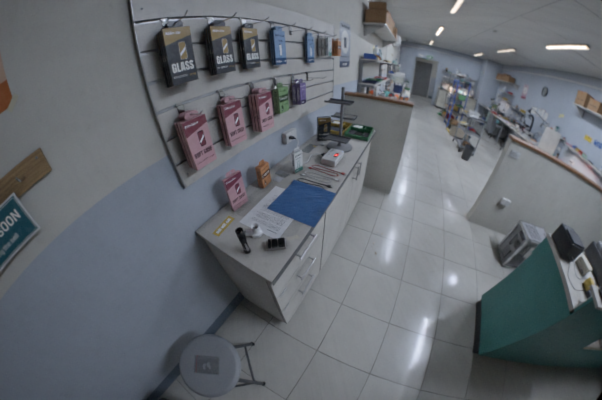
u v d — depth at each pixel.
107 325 0.431
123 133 0.415
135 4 0.250
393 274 1.452
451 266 1.413
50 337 0.201
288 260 0.672
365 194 2.288
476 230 1.686
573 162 1.256
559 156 1.672
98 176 0.379
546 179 0.967
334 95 1.673
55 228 0.272
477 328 0.898
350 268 1.541
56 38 0.130
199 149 0.598
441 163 2.865
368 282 1.423
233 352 0.688
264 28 0.689
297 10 0.822
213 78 0.605
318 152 1.304
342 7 1.220
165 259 0.675
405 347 0.976
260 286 0.775
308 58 1.025
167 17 0.351
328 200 0.913
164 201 0.618
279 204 0.904
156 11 0.312
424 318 1.113
